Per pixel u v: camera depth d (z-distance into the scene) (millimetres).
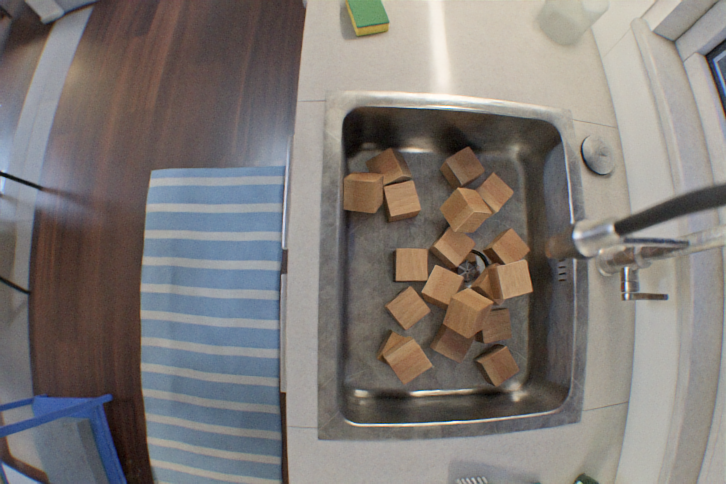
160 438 1446
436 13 712
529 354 807
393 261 828
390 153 788
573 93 694
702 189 208
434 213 853
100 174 1601
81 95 1659
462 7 716
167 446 1443
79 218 1574
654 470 482
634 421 585
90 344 1501
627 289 560
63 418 1275
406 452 608
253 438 1459
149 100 1648
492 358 755
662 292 559
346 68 692
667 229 549
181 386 1483
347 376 804
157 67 1673
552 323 724
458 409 690
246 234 1564
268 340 1510
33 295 1523
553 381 693
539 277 795
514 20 715
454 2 718
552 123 686
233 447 1454
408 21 708
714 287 456
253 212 1574
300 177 665
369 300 828
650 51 509
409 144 851
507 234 788
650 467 496
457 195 761
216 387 1486
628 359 628
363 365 811
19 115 1652
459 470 604
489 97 688
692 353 443
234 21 1705
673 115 492
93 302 1526
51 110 1651
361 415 667
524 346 815
